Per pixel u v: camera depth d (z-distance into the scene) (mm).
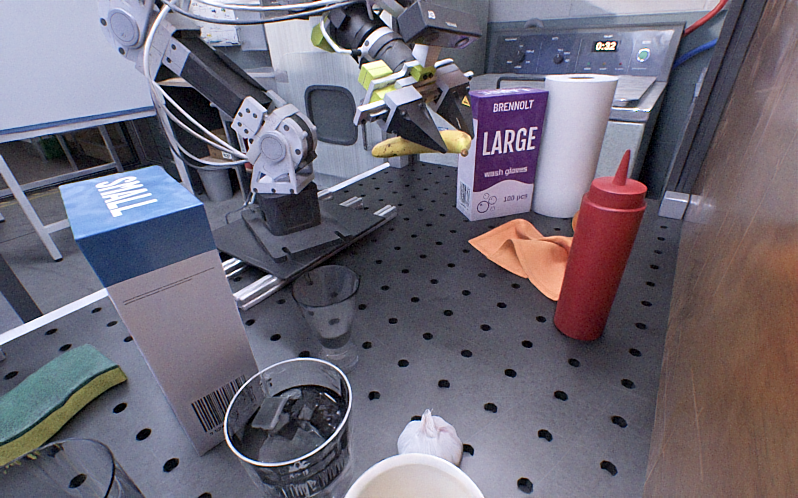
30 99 1946
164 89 2705
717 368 208
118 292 232
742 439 149
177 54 491
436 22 368
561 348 411
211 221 2651
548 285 509
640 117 935
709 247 342
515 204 699
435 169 958
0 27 1797
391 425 339
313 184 600
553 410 345
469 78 497
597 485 288
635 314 454
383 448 320
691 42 1358
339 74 1362
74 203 254
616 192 333
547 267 543
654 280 512
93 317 491
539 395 360
